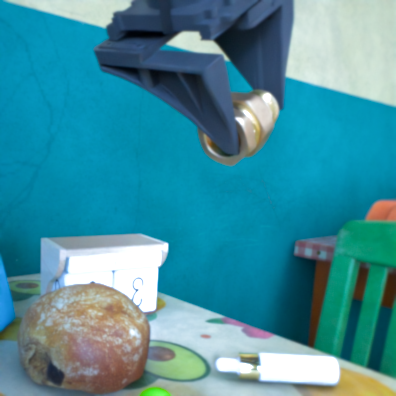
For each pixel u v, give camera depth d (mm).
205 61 269
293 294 1050
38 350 299
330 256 931
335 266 803
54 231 630
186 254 804
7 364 330
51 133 606
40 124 594
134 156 699
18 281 560
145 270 447
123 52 298
